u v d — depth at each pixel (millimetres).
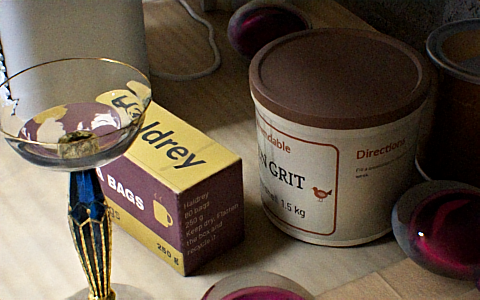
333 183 695
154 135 724
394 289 691
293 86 697
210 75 964
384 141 680
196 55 1000
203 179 678
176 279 711
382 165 693
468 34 785
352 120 656
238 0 1050
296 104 676
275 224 756
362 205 711
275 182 726
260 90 688
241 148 853
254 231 756
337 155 679
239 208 722
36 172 830
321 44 750
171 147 710
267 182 739
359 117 656
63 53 788
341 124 658
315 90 691
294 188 712
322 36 761
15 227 767
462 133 752
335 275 710
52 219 774
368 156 682
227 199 707
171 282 708
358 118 656
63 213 781
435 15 1030
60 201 794
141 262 728
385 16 1119
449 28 793
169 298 694
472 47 766
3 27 769
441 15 1020
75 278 714
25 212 783
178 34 1040
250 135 871
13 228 766
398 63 722
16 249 744
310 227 728
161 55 1001
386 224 737
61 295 699
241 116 898
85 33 786
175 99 926
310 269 717
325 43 751
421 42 1068
